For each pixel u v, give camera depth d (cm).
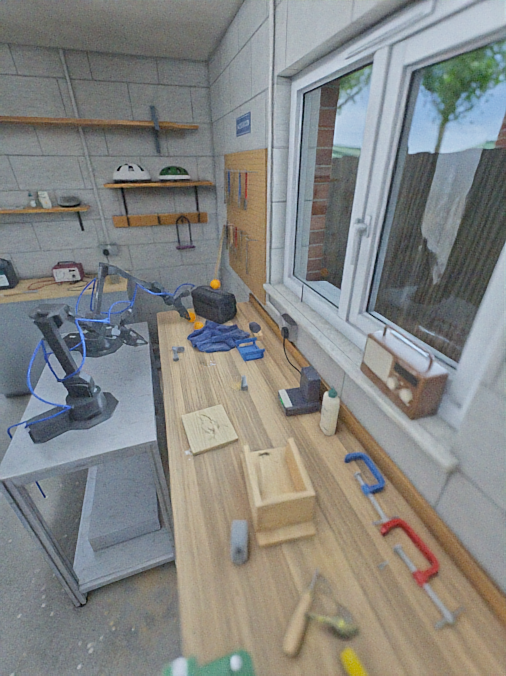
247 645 61.5
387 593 68.7
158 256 284.4
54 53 205.5
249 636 62.7
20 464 99.6
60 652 127.1
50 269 263.5
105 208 254.4
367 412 101.0
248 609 66.4
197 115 243.4
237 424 113.2
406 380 79.1
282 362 148.6
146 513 150.7
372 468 94.4
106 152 237.4
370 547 76.8
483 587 66.7
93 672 122.0
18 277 259.3
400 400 82.4
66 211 247.5
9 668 123.6
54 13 158.5
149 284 165.7
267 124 142.8
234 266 241.6
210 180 267.5
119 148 238.6
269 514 75.8
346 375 109.9
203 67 230.9
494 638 62.4
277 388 131.3
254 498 74.9
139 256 279.5
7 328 234.8
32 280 259.3
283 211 154.1
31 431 104.9
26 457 102.0
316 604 67.0
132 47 202.8
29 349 246.8
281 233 159.1
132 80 222.7
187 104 238.3
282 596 68.3
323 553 75.6
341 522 82.1
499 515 62.4
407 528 78.9
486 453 62.9
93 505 154.6
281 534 78.1
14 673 122.3
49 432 108.6
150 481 165.8
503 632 63.2
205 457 100.6
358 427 104.3
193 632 63.3
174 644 128.5
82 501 183.0
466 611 66.0
